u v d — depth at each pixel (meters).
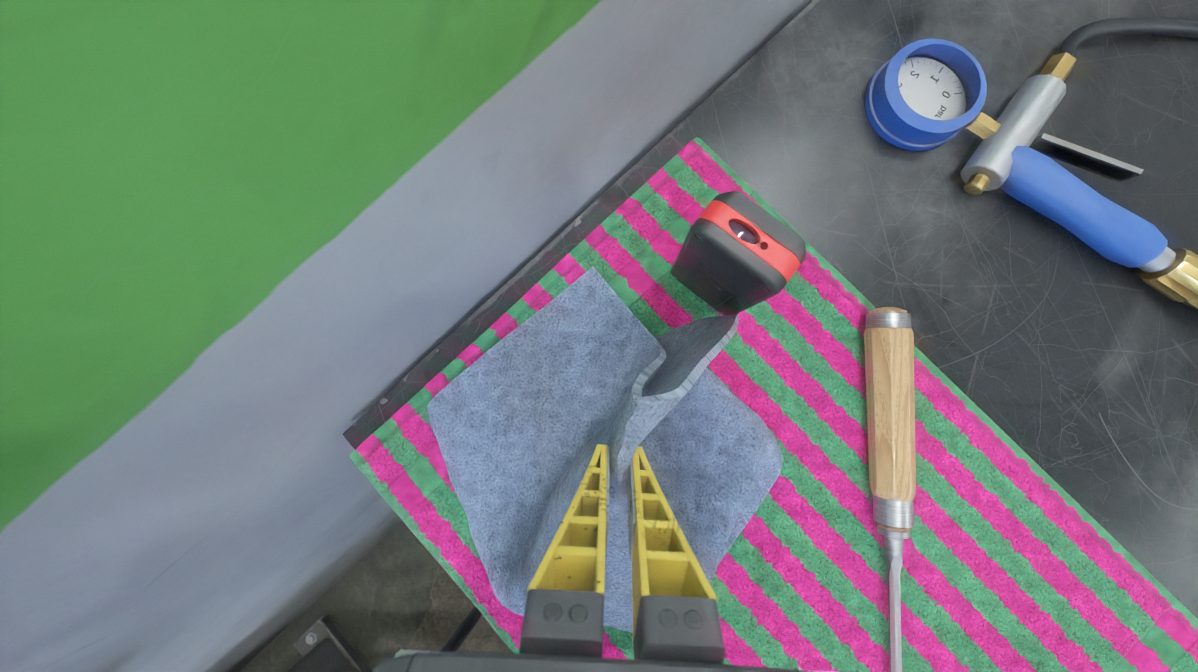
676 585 0.147
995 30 0.358
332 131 0.141
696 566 0.139
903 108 0.325
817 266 0.338
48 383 0.137
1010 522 0.314
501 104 0.191
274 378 0.225
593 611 0.125
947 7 0.361
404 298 0.260
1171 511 0.316
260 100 0.119
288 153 0.136
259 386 0.221
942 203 0.344
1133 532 0.315
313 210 0.160
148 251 0.128
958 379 0.330
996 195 0.343
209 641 0.593
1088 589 0.308
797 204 0.347
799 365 0.330
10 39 0.080
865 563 0.314
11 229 0.101
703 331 0.300
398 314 0.270
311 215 0.161
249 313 0.177
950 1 0.361
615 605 0.234
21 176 0.095
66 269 0.116
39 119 0.090
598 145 0.293
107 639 0.328
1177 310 0.330
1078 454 0.322
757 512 0.320
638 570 0.139
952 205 0.344
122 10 0.087
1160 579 0.311
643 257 0.342
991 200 0.343
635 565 0.148
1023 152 0.317
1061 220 0.324
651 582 0.146
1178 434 0.321
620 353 0.327
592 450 0.213
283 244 0.162
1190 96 0.347
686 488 0.305
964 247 0.340
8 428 0.138
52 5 0.080
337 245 0.184
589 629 0.121
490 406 0.327
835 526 0.317
